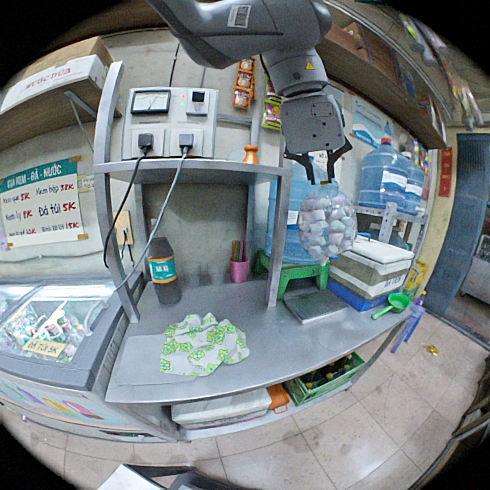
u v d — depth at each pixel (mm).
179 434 405
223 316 515
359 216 995
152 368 295
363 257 513
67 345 493
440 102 577
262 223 800
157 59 328
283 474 324
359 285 532
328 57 397
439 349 911
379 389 740
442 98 558
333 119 185
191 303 570
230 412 451
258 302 603
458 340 918
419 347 1010
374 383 797
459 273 1154
